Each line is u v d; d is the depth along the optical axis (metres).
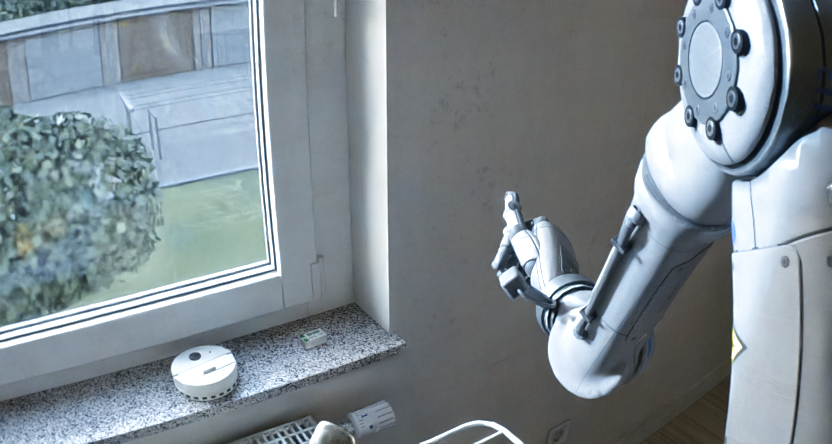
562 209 1.287
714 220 0.301
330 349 1.089
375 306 1.161
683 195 0.301
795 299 0.192
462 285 1.198
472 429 1.383
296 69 0.986
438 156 1.061
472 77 1.044
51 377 0.925
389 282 1.096
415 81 0.985
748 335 0.220
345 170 1.124
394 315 1.128
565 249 0.626
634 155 1.371
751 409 0.210
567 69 1.162
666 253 0.345
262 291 1.089
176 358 0.986
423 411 1.266
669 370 1.885
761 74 0.192
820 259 0.186
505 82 1.088
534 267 0.610
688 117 0.247
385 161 1.011
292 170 1.044
